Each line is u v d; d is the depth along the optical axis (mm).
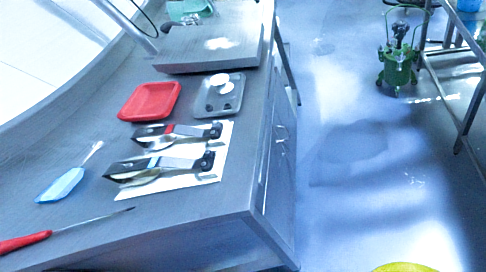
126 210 829
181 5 1616
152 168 898
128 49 1328
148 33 1437
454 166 1914
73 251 794
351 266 1522
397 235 1621
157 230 808
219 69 1233
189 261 1202
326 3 3511
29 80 1058
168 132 931
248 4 1656
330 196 1789
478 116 2210
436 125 2159
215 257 1235
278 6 3479
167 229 816
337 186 1834
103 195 881
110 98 1141
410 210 1716
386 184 1835
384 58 2194
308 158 1986
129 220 826
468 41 1461
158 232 818
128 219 828
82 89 1129
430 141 2059
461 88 2429
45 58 1103
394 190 1805
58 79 1108
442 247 1575
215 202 843
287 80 2311
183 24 1398
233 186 875
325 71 2632
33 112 1024
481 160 1942
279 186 1292
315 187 1834
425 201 1752
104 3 1141
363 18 3255
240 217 913
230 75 1193
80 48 1190
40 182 923
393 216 1694
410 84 2482
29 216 863
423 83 2486
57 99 1069
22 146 993
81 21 1230
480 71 2571
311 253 1571
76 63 1163
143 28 1440
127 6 1429
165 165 859
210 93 1155
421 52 2397
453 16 1599
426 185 1824
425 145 2036
